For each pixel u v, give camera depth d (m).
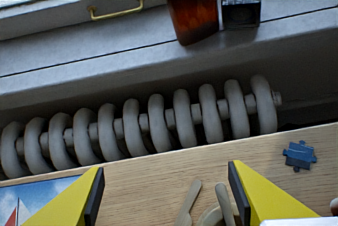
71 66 0.825
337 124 0.586
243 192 0.131
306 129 0.592
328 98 1.184
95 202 0.132
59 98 0.943
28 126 0.925
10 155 0.904
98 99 1.014
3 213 0.589
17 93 0.830
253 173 0.141
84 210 0.124
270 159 0.584
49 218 0.116
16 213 0.585
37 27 0.859
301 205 0.118
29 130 0.914
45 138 0.914
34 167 0.901
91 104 1.037
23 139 0.924
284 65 0.971
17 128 0.949
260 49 0.850
